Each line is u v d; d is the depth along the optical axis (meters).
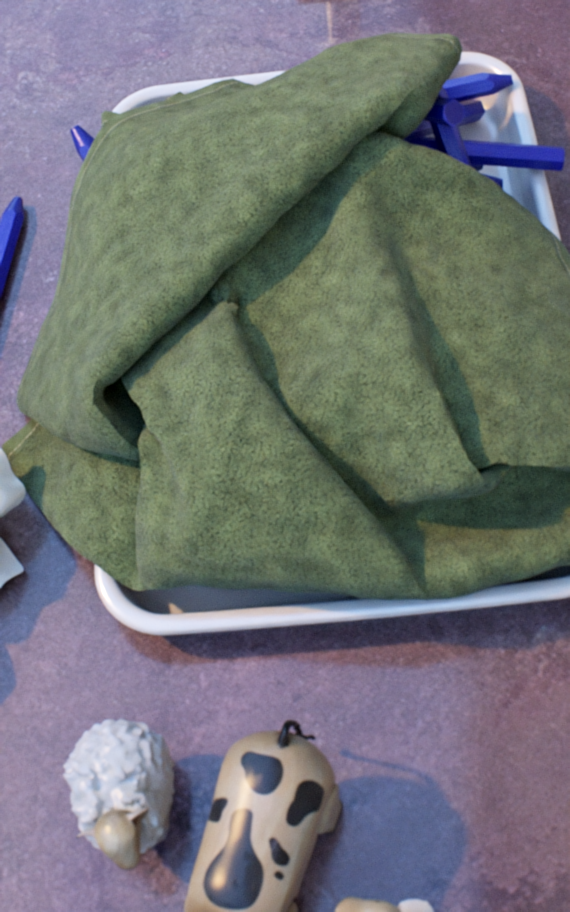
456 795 0.513
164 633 0.549
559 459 0.520
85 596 0.591
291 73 0.631
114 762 0.493
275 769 0.462
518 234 0.595
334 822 0.502
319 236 0.588
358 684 0.548
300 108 0.601
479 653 0.548
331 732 0.537
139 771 0.492
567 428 0.529
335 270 0.574
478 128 0.717
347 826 0.513
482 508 0.541
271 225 0.577
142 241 0.594
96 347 0.571
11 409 0.656
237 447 0.522
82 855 0.520
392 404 0.523
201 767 0.536
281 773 0.461
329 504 0.513
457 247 0.586
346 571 0.513
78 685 0.566
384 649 0.556
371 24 0.778
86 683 0.566
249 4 0.803
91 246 0.617
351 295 0.560
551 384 0.542
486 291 0.567
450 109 0.613
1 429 0.650
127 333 0.560
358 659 0.555
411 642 0.556
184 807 0.527
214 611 0.551
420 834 0.506
